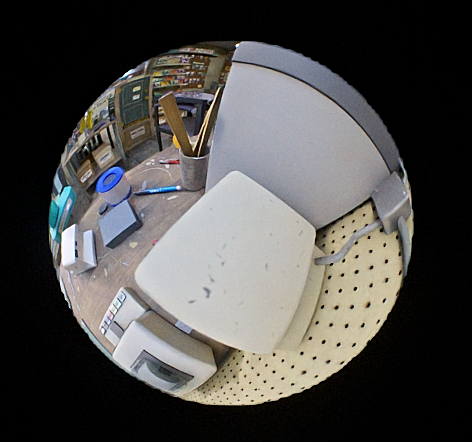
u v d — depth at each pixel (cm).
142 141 158.7
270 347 6.0
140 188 32.6
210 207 10.1
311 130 11.0
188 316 6.2
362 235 10.4
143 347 9.0
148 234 27.7
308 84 5.8
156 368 6.7
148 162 38.2
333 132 9.2
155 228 29.0
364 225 11.7
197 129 78.5
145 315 15.4
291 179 18.6
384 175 6.5
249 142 17.6
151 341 10.4
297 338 8.4
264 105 11.6
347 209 15.1
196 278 7.4
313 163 14.3
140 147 159.9
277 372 7.1
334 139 9.8
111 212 23.1
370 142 5.8
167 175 37.6
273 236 10.5
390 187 5.1
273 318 7.2
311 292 11.5
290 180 18.9
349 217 16.2
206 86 208.8
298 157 15.1
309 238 11.8
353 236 11.3
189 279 7.3
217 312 6.7
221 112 15.2
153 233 28.2
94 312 11.5
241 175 13.1
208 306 6.8
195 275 7.5
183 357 10.6
